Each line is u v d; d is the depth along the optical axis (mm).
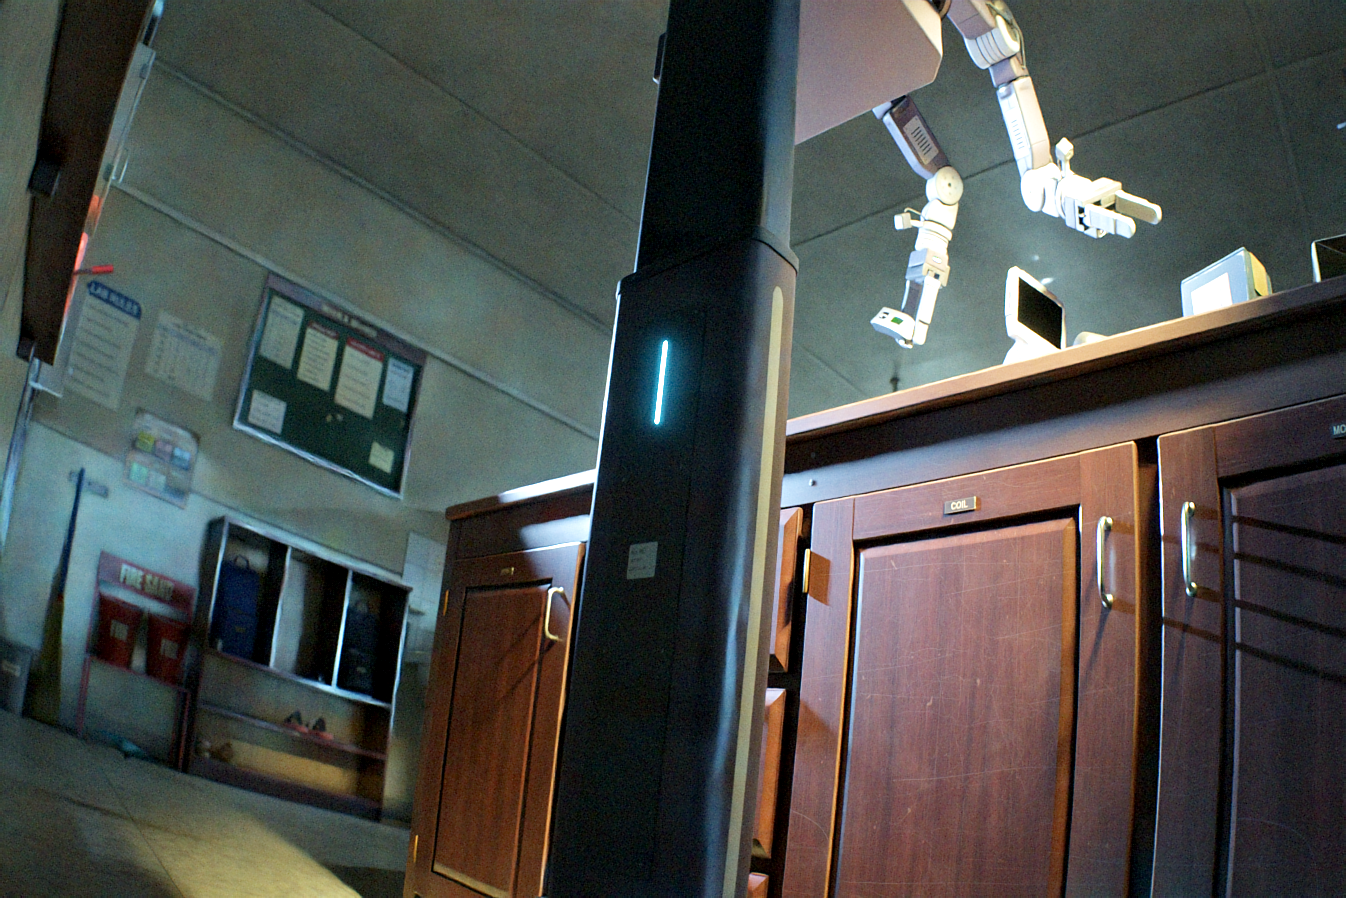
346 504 4858
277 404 4599
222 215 4462
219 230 4442
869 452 1337
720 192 1072
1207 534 895
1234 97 3322
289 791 4051
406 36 4003
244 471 4426
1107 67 3434
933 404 1254
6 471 2217
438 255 5507
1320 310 835
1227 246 4263
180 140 4293
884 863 1109
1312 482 801
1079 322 5321
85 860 1434
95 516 3769
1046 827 955
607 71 4104
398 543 5071
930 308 1653
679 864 825
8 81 569
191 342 4267
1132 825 880
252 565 4383
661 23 3779
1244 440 883
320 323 4848
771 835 1271
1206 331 948
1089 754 941
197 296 4316
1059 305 1518
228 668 4198
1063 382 1113
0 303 1030
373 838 3596
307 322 4788
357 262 5080
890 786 1138
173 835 2102
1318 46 2871
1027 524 1094
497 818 1773
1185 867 807
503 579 1982
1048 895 926
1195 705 855
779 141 1073
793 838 1232
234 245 4489
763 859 1286
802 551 1396
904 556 1224
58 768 2327
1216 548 882
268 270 4649
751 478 932
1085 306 5146
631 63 4035
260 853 2344
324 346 4851
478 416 5591
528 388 5903
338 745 4263
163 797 2699
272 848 2507
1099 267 4757
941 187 1671
